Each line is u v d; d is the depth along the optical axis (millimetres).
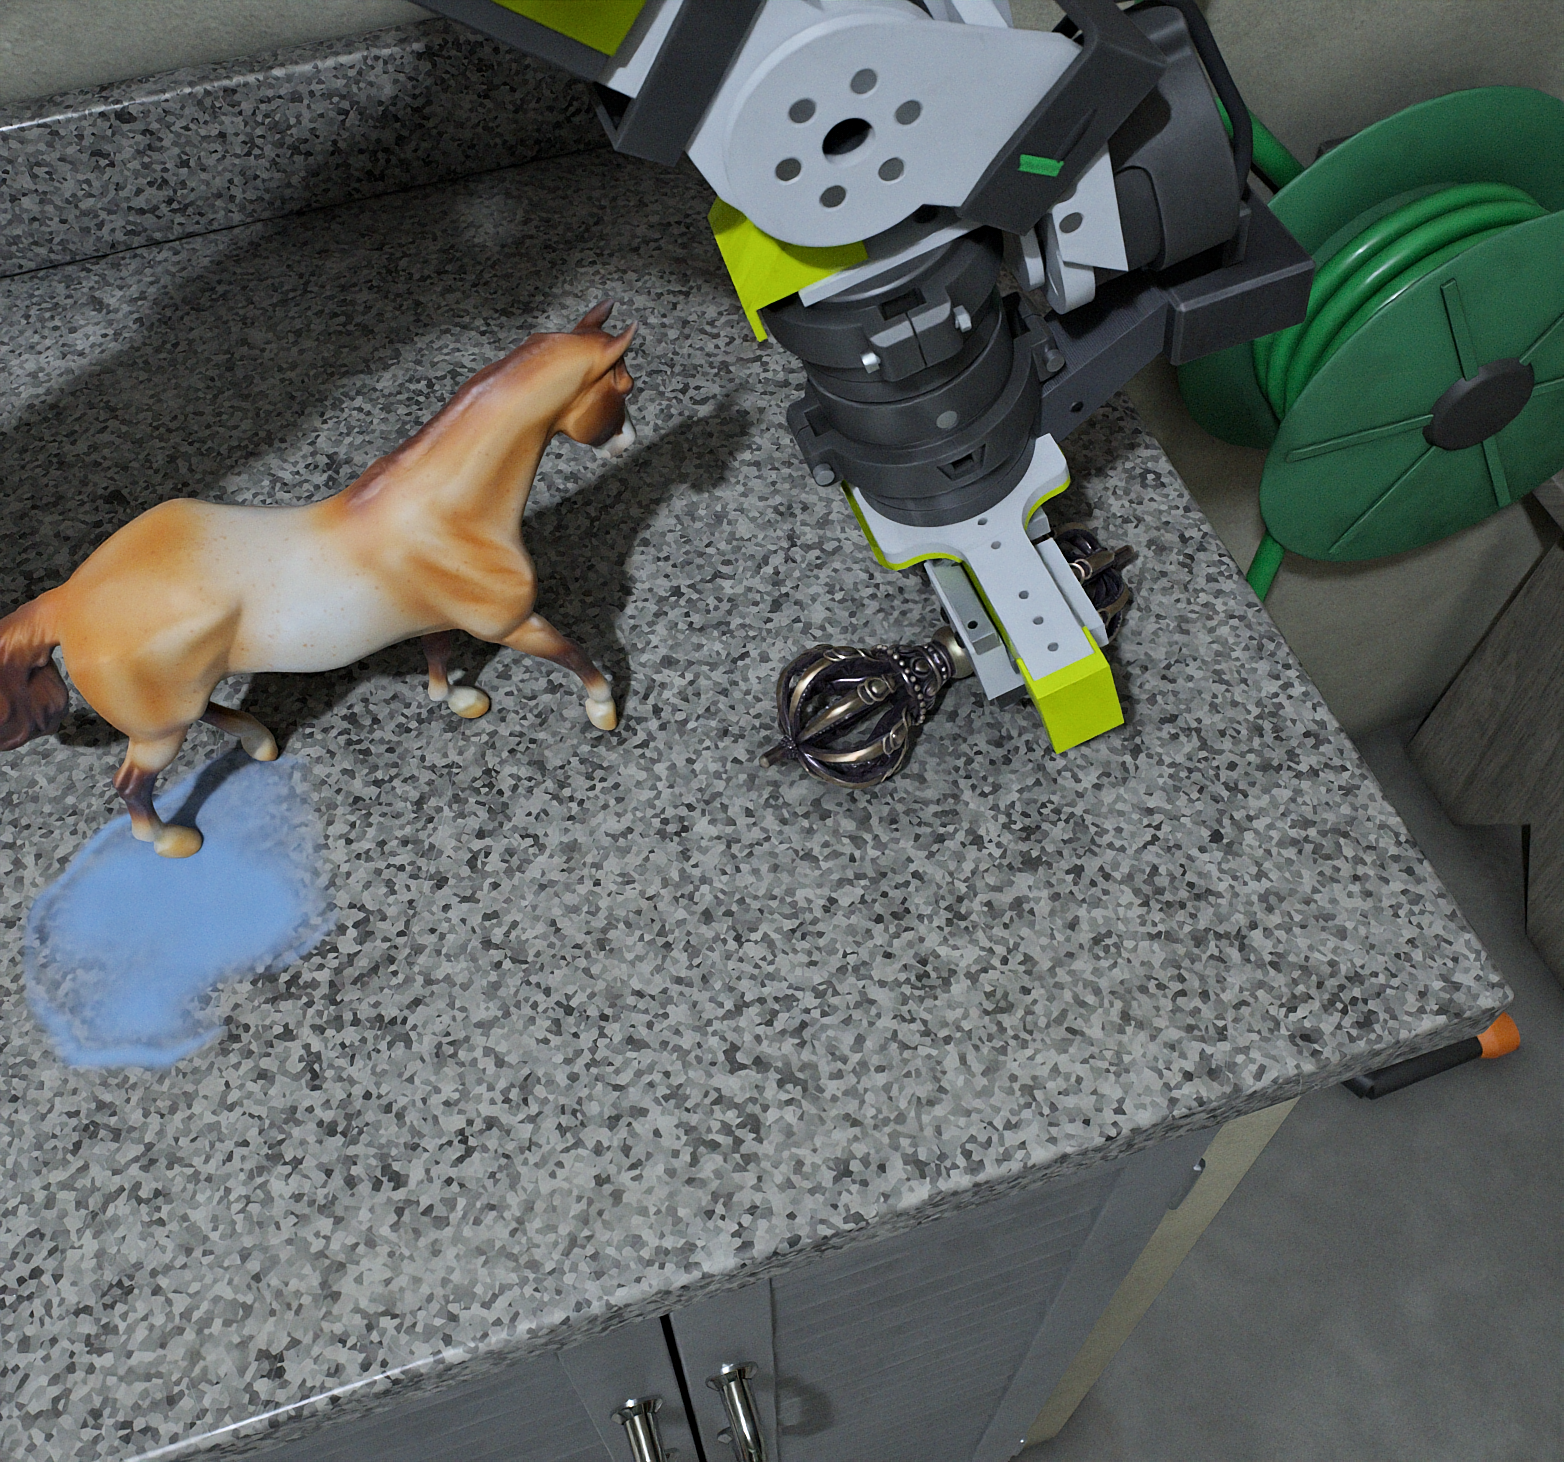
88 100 651
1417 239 868
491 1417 564
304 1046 493
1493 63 904
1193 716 556
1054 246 390
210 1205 466
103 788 547
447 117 701
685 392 649
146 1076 489
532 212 714
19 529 614
